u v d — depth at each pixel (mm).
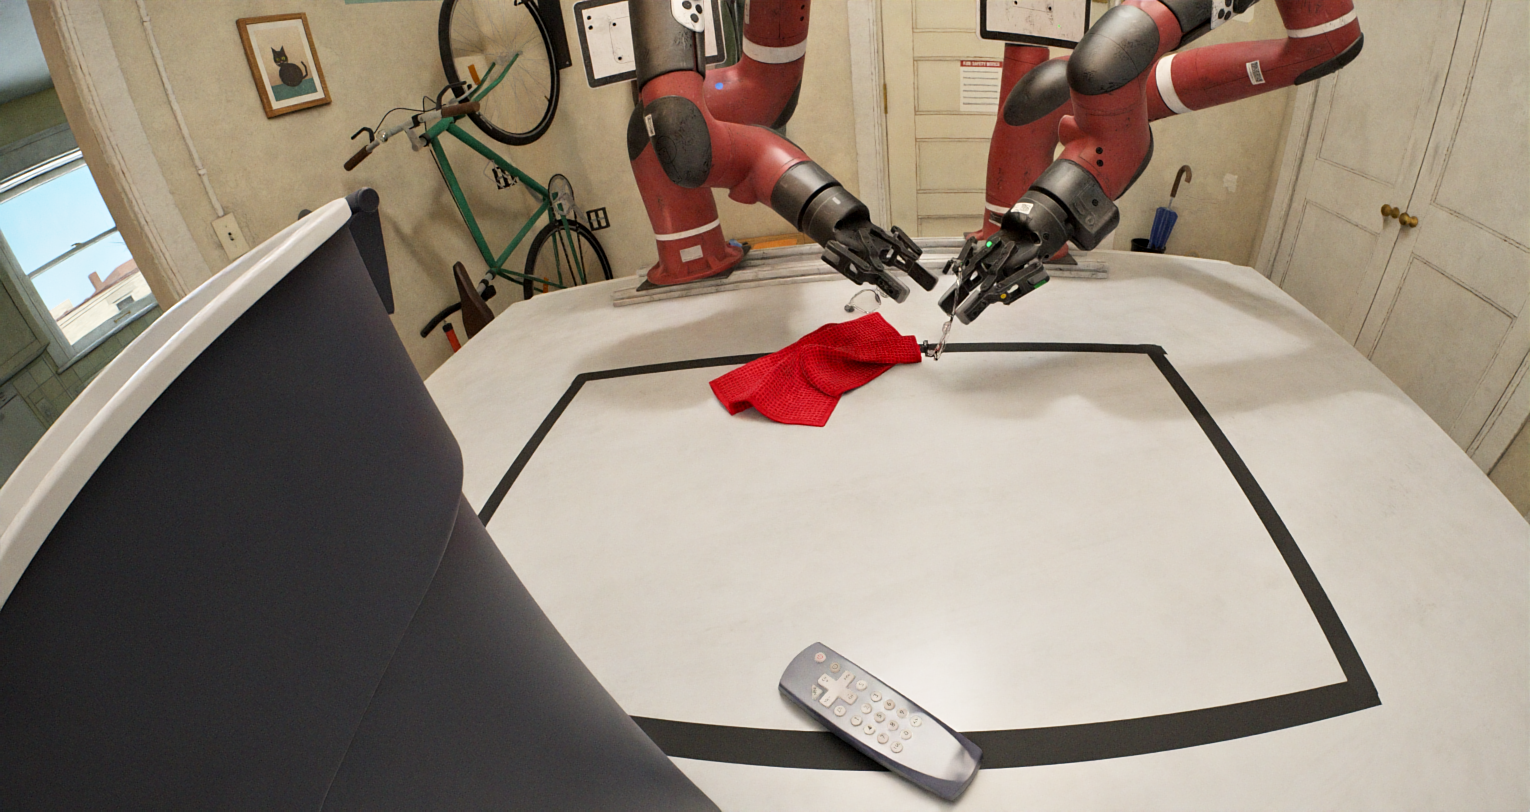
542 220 1913
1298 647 366
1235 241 2108
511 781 98
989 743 335
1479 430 1047
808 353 653
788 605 424
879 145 1843
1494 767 250
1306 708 326
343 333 58
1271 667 356
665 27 401
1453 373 1130
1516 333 874
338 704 55
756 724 347
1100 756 322
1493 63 683
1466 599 373
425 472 80
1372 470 525
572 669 143
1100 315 818
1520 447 904
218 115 460
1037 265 510
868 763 327
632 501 521
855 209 563
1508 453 947
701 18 424
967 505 504
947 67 1651
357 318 62
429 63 1094
